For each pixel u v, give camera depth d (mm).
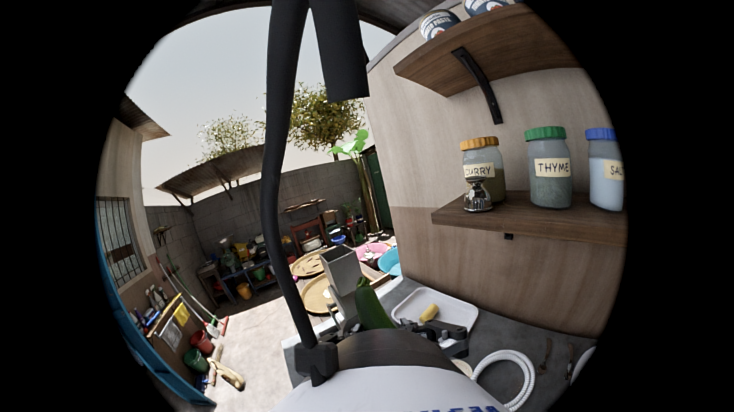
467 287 431
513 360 145
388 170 607
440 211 254
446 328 93
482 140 188
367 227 4068
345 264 323
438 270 535
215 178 1984
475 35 73
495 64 121
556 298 146
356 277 340
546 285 183
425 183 478
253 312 1670
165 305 551
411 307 500
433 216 257
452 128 331
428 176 459
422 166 465
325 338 117
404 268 722
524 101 143
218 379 500
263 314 1631
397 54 335
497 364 170
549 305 163
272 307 1780
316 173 3256
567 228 69
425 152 436
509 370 131
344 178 3621
